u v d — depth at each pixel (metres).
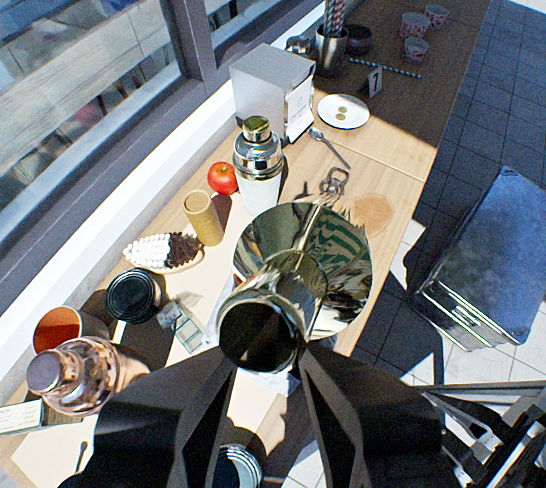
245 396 0.407
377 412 0.063
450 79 0.748
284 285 0.108
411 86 0.728
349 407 0.068
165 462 0.057
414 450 0.060
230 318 0.102
